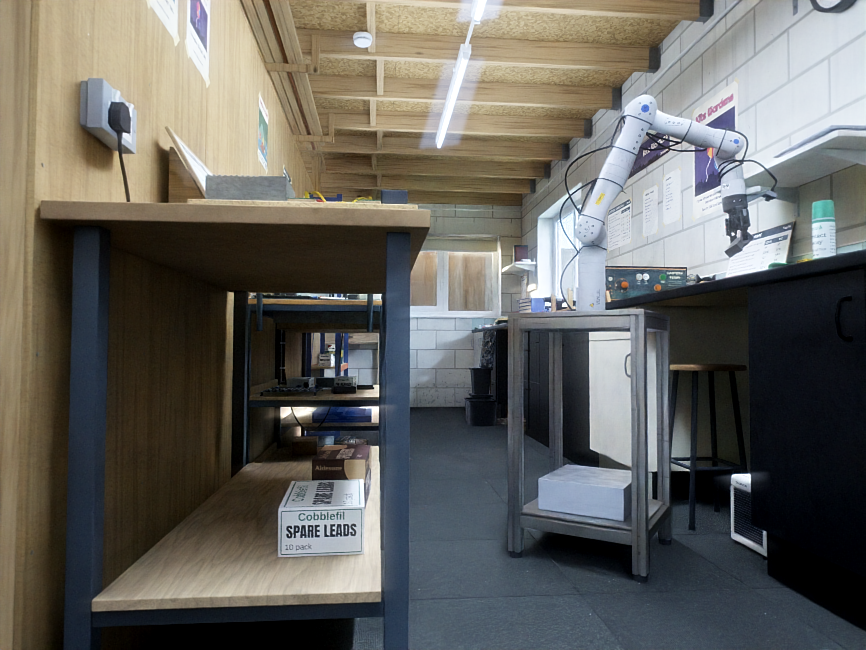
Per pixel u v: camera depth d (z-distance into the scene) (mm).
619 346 2832
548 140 5416
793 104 2507
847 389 1455
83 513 945
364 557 1129
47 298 952
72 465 947
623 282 3188
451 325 7160
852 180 2192
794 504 1637
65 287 1006
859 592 1478
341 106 4675
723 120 3015
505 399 5810
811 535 1572
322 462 1469
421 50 3597
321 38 3546
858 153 2007
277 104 3075
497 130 4830
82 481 947
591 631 1457
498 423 5506
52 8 960
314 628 1466
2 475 895
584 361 3311
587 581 1771
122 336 1232
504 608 1584
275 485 1721
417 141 5366
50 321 961
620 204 4294
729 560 1953
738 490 2099
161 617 955
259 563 1095
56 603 985
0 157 910
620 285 3235
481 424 5334
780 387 1698
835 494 1491
